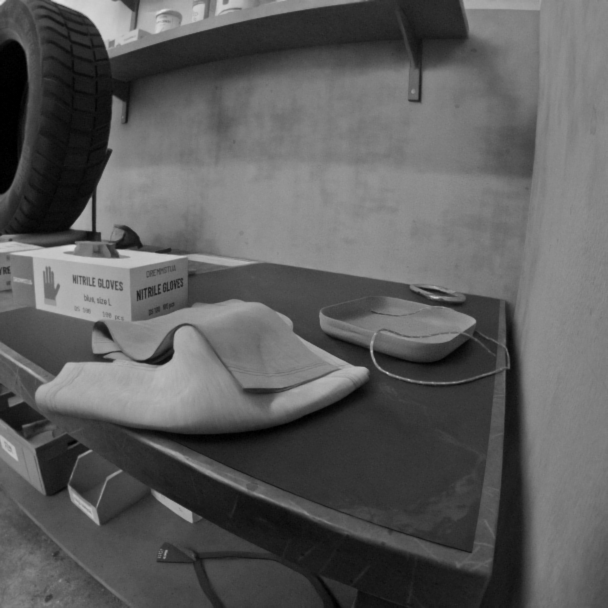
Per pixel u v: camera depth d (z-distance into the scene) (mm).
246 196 1061
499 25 722
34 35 638
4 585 826
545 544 165
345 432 276
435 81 806
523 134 750
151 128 1175
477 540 178
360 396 333
